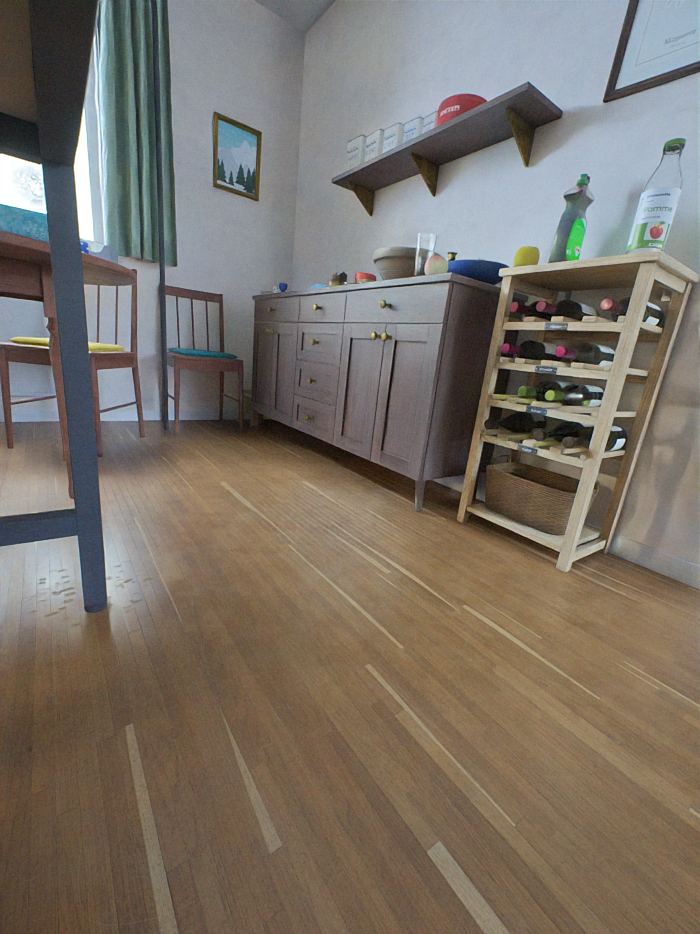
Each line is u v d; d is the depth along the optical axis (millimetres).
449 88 1774
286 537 1258
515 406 1316
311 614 906
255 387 2612
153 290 2519
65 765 546
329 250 2594
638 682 808
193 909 423
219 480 1702
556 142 1437
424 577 1111
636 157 1254
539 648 875
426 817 529
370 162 1899
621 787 596
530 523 1355
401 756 606
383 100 2100
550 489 1274
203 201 2540
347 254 2448
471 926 432
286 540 1238
